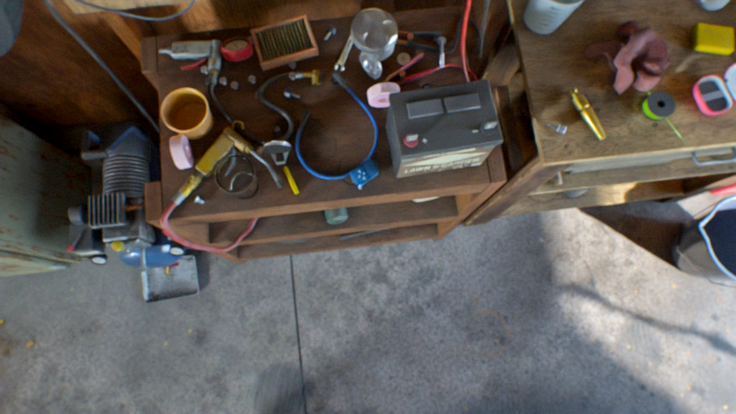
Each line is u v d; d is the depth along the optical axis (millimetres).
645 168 1425
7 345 1733
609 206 1876
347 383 1728
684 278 1824
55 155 1635
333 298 1787
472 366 1747
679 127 1066
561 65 1091
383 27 930
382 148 1065
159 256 1569
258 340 1752
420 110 911
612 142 1056
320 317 1773
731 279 1593
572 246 1841
